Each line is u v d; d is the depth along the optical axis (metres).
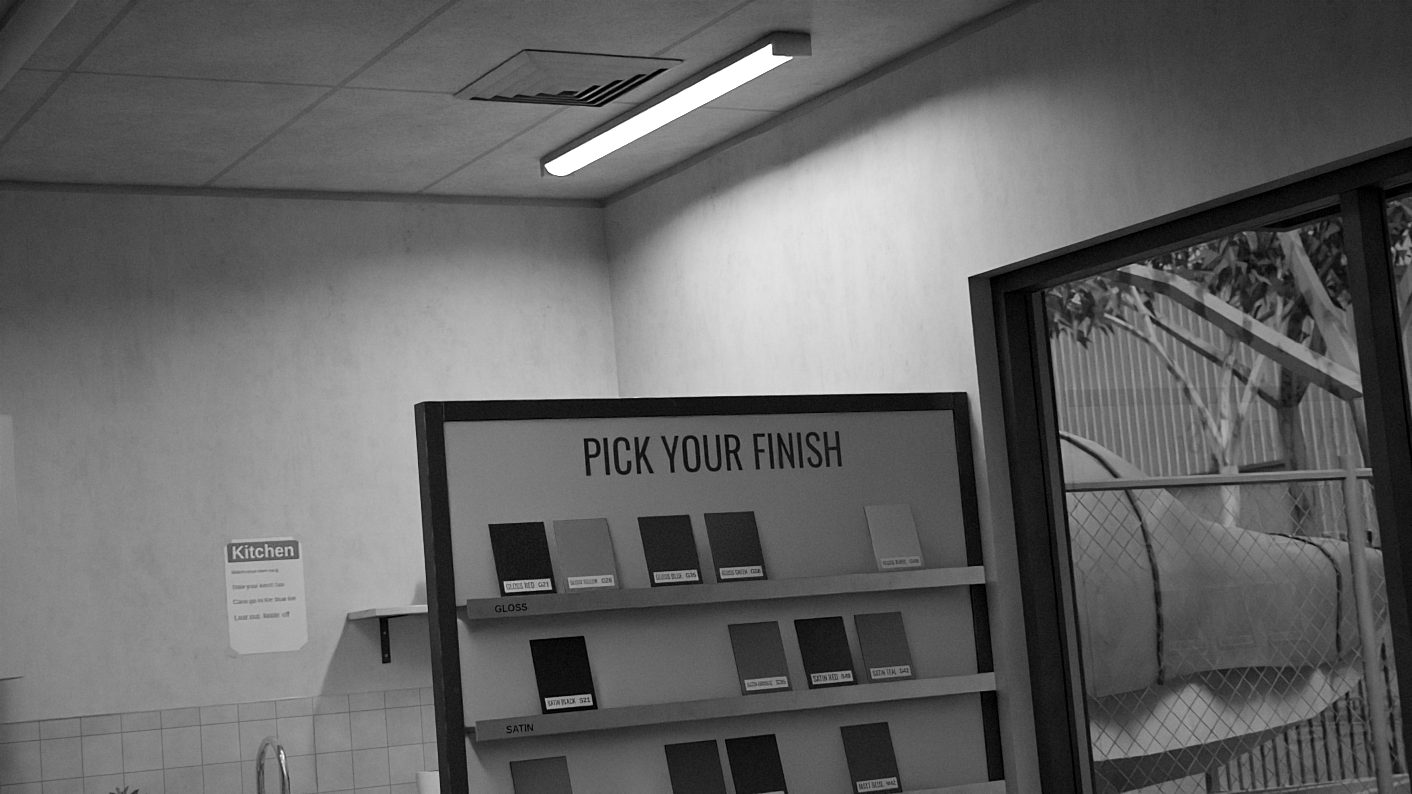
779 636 4.672
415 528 6.098
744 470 4.701
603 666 4.476
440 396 6.190
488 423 4.430
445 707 4.293
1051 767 4.865
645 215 6.307
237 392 5.908
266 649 5.845
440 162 5.883
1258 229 5.830
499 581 4.358
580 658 4.438
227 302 5.931
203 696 5.748
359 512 6.026
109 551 5.685
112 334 5.769
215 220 5.947
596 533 4.500
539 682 4.377
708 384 6.012
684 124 5.691
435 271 6.237
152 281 5.840
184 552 5.778
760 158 5.764
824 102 5.496
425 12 4.556
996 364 5.007
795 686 4.686
